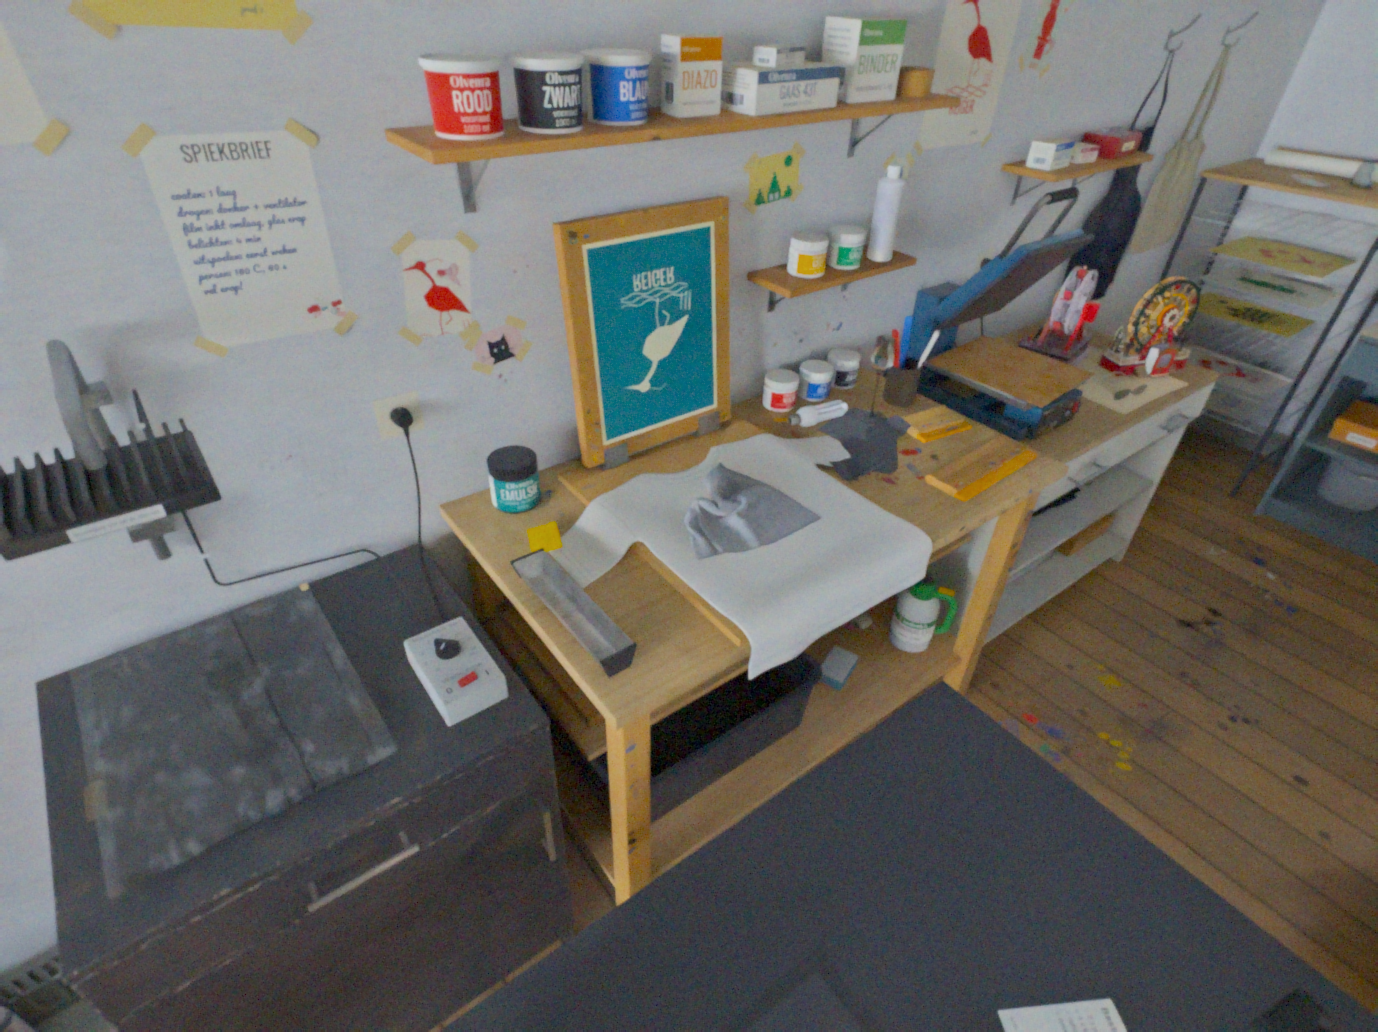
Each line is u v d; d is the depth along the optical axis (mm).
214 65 1021
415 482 1517
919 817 1158
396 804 1094
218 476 1283
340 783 1109
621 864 1501
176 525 1281
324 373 1304
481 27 1190
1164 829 1974
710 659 1245
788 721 1861
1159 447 2599
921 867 1094
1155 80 2439
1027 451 1786
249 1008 1119
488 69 1091
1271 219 3223
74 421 872
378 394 1380
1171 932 1033
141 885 984
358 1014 1296
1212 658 2473
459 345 1429
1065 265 2679
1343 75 2907
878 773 1218
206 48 1007
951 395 2111
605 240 1433
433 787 1124
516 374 1535
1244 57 2715
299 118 1105
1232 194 3242
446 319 1387
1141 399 2231
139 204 1044
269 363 1243
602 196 1457
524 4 1211
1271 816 2016
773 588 1353
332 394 1330
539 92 1151
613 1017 929
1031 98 2103
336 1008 1249
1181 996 970
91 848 1022
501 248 1385
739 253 1737
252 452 1297
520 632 1644
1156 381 2333
